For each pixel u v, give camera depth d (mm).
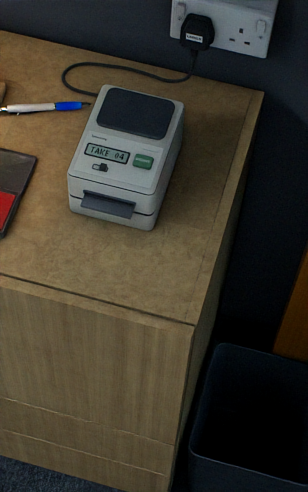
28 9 1499
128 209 1294
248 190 1754
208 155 1422
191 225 1359
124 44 1507
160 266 1323
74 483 2073
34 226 1350
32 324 1383
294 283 1703
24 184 1376
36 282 1306
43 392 1621
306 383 1962
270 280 2012
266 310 2131
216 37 1378
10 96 1468
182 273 1319
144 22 1451
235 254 1961
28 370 1550
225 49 1394
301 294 1683
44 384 1585
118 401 1557
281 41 1405
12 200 1355
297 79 1465
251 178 1719
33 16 1510
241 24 1342
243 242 1913
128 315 1286
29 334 1419
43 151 1417
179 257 1332
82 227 1352
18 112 1452
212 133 1443
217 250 1339
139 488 1958
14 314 1370
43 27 1526
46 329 1385
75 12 1475
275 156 1644
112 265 1322
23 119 1446
